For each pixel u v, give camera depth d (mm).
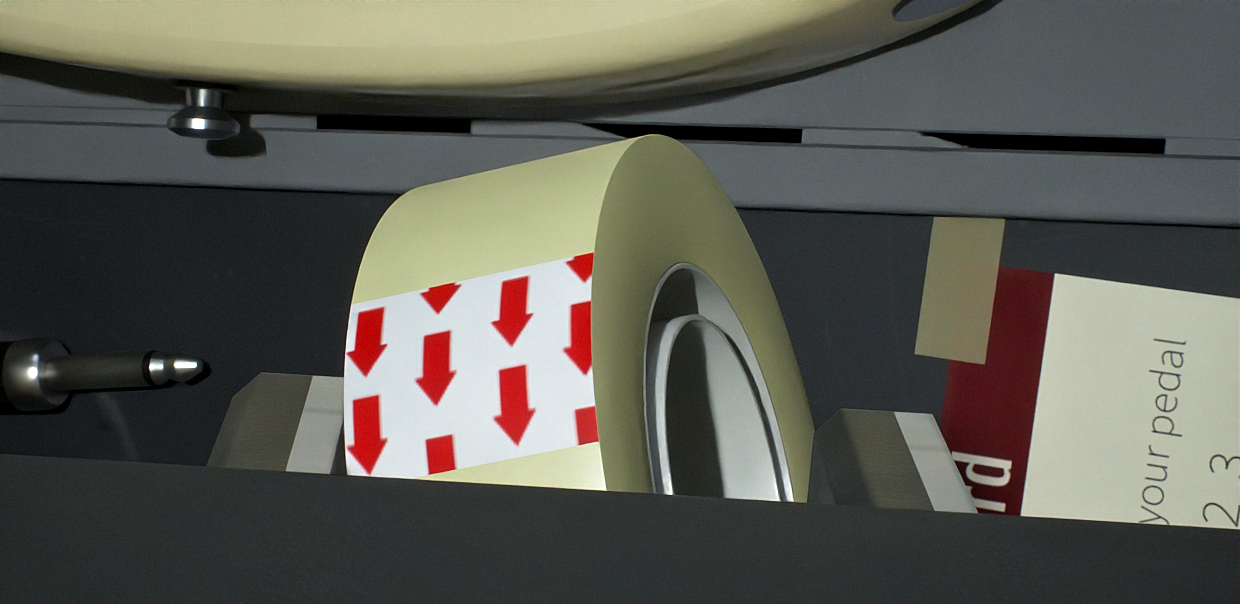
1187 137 502
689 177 251
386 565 171
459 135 555
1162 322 506
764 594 171
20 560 168
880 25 503
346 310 567
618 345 227
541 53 501
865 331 527
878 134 522
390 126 559
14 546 170
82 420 588
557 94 523
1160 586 176
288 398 237
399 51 510
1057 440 513
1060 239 514
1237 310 502
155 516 175
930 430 242
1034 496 514
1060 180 511
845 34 502
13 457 181
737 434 257
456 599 168
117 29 532
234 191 577
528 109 550
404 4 510
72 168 587
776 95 531
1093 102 509
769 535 179
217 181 575
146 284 584
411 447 224
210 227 579
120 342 586
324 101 566
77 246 591
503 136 551
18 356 580
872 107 524
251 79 527
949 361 520
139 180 582
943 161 519
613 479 220
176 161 578
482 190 239
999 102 515
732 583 172
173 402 581
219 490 179
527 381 222
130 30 531
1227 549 182
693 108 537
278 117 569
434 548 174
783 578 173
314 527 175
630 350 229
